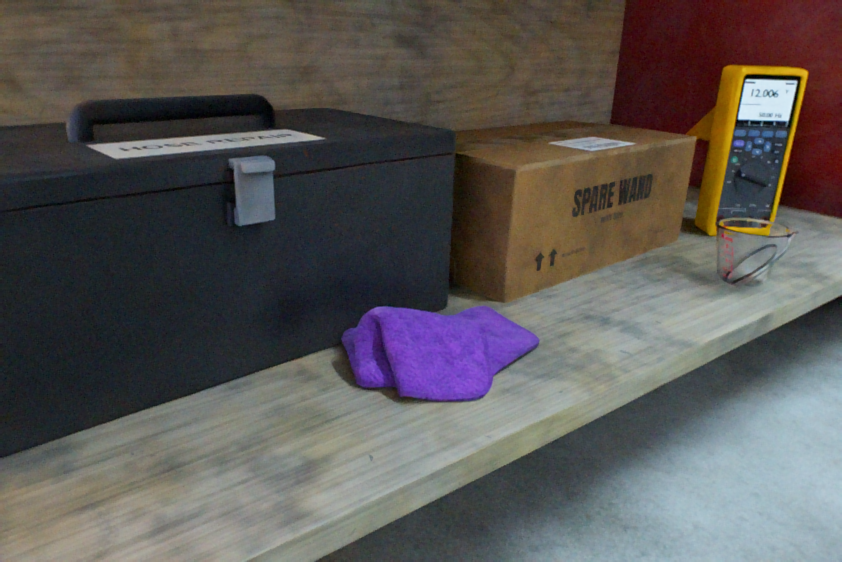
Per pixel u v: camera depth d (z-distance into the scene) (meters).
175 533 0.351
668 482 0.699
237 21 0.820
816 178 1.057
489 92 1.113
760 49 1.086
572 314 0.643
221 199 0.453
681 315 0.649
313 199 0.503
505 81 1.128
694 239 0.898
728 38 1.123
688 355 0.580
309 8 0.873
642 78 1.264
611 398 0.518
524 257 0.663
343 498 0.381
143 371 0.450
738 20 1.104
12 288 0.381
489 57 1.090
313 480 0.395
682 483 0.698
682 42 1.188
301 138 0.515
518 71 1.140
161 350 0.455
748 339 0.651
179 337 0.461
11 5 0.675
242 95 0.550
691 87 1.191
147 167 0.413
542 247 0.679
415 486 0.402
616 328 0.615
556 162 0.655
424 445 0.432
